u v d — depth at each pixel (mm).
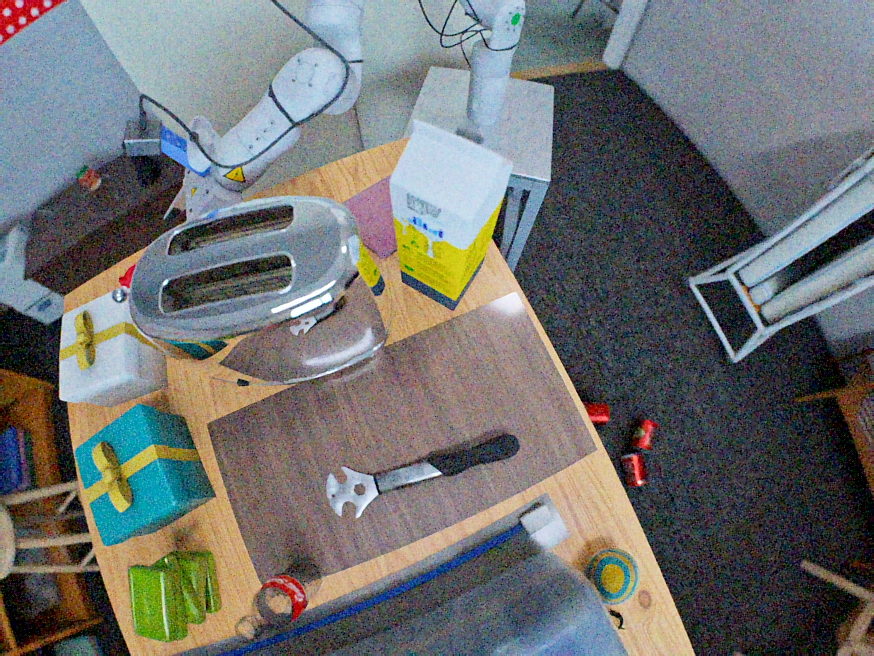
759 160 1500
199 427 460
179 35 634
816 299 909
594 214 1628
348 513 435
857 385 1028
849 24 734
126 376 385
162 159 1116
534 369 500
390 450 462
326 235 334
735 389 1390
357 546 423
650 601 406
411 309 524
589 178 1698
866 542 1149
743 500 1242
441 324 515
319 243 331
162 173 1093
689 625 1085
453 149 300
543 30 2167
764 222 1637
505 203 1236
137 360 411
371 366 494
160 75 697
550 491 454
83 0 421
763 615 1078
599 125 1837
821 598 1079
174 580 316
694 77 1606
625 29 1748
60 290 1137
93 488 331
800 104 1140
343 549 420
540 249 1553
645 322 1469
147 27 569
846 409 1132
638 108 1922
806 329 1503
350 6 309
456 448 465
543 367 502
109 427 357
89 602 985
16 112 767
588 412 1259
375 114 1190
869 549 1135
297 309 323
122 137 1173
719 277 1266
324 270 325
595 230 1599
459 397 486
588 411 1259
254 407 470
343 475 449
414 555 424
